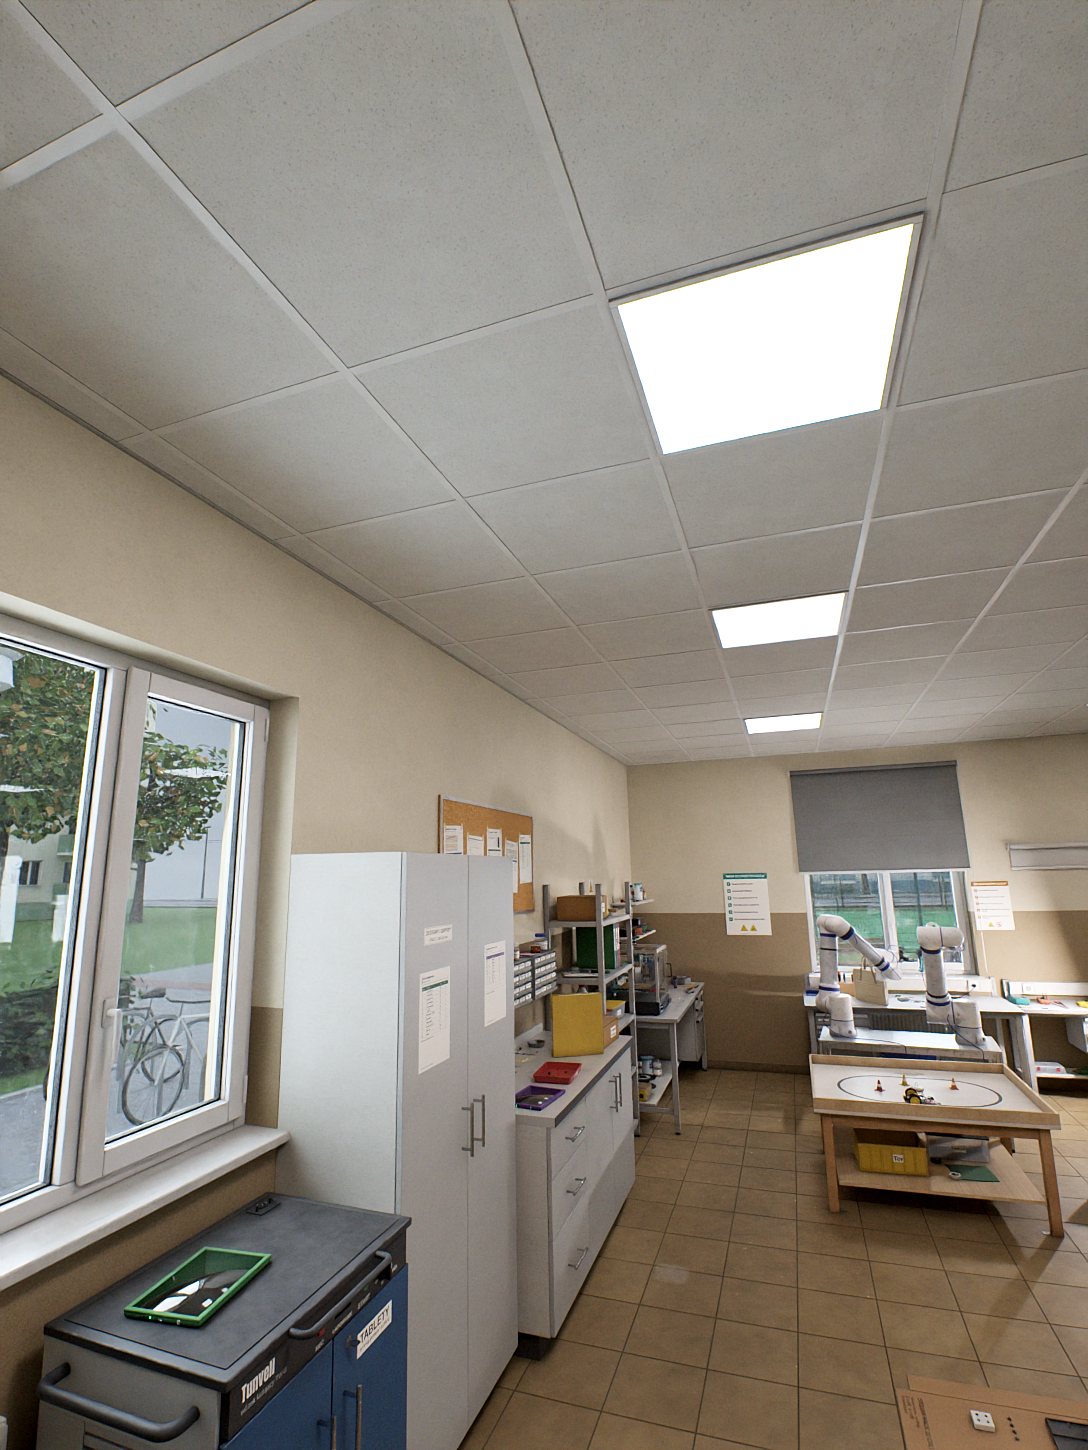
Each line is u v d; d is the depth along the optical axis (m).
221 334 1.443
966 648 3.637
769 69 0.970
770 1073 6.374
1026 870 6.034
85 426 1.719
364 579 2.660
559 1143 2.846
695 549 2.463
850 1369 2.528
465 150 1.080
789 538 2.395
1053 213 1.191
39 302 1.343
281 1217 1.826
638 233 1.231
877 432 1.813
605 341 1.487
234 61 0.945
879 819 6.506
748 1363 2.582
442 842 3.320
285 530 2.276
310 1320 1.439
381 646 2.979
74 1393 1.258
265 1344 1.318
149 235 1.210
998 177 1.128
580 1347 2.699
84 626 1.716
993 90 0.995
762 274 1.311
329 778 2.554
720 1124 5.113
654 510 2.196
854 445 1.868
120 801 1.845
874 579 2.746
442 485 2.033
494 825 3.929
